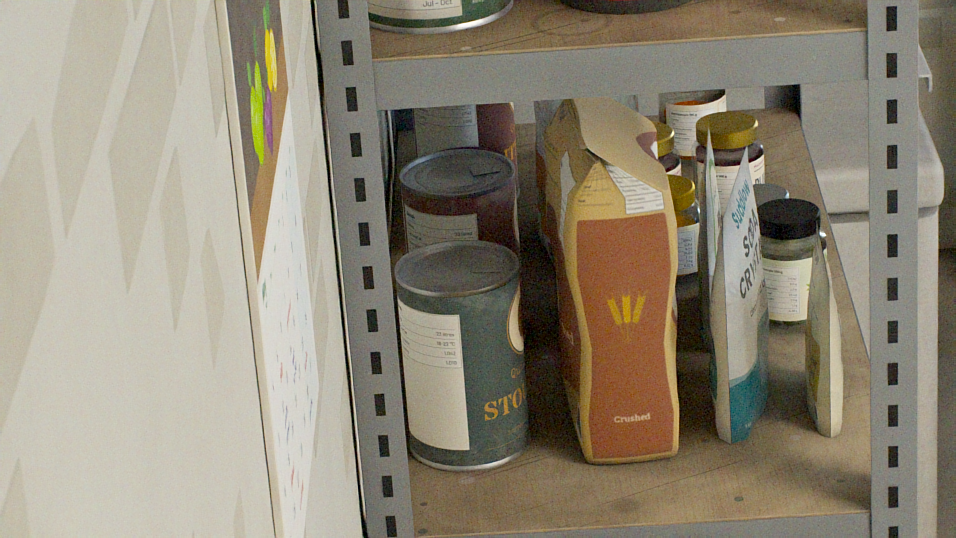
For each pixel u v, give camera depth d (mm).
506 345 2356
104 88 1067
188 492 1238
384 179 2944
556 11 2183
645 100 3396
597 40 2119
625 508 2314
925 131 3255
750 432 2414
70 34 998
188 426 1252
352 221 2167
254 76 1582
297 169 1897
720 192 2781
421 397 2376
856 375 2501
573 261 2295
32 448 877
